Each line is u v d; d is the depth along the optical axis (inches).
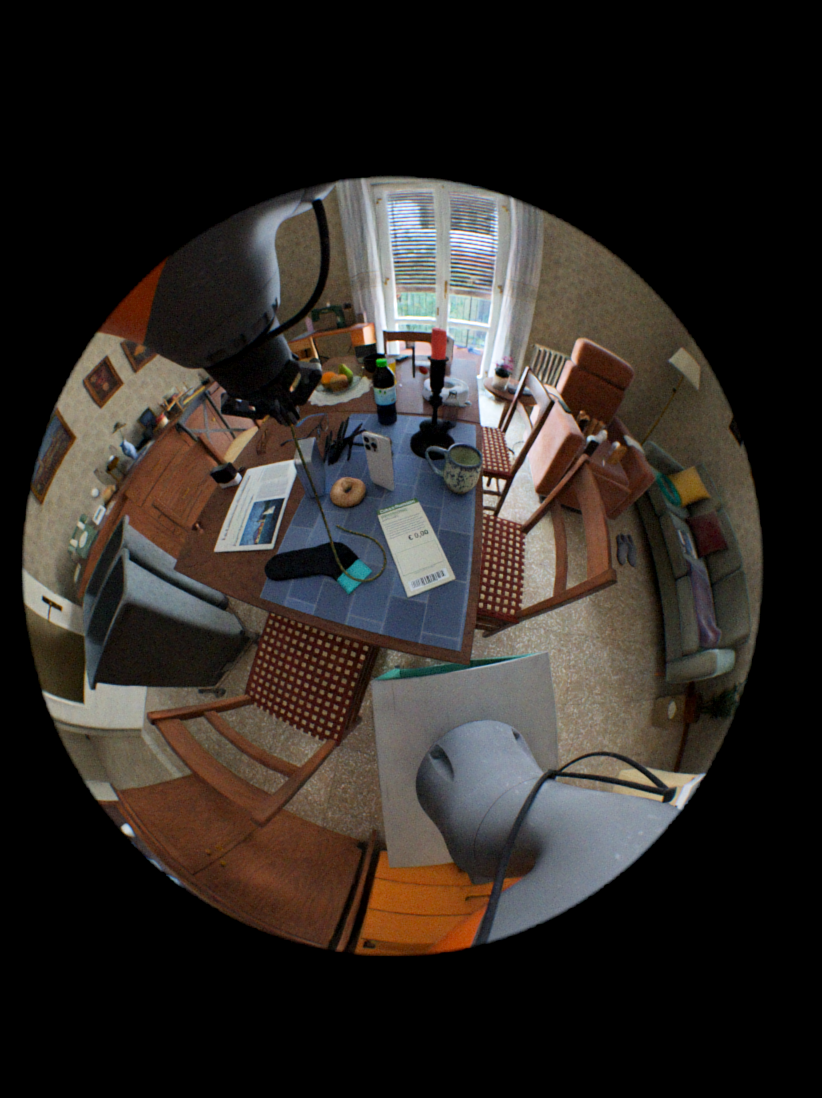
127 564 16.14
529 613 23.61
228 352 3.26
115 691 26.77
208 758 10.98
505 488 40.01
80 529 20.39
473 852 4.62
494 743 10.73
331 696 24.64
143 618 17.36
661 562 36.14
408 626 15.53
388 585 16.82
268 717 38.64
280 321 59.96
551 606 19.65
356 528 19.02
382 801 11.71
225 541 19.69
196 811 15.16
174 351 2.17
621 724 29.44
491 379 46.71
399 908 8.78
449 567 16.72
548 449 42.81
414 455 22.22
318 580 17.38
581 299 26.31
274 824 22.59
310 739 36.83
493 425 70.22
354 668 25.89
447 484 18.99
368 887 15.20
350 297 51.63
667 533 33.14
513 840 2.92
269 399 7.51
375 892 11.92
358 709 33.27
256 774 32.87
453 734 13.05
